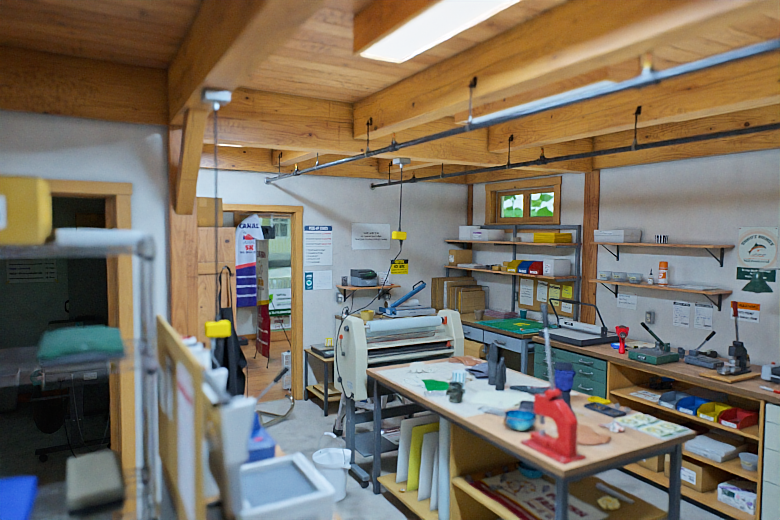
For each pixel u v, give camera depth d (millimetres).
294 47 2661
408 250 6458
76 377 4288
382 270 6300
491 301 6508
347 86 3369
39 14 2303
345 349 3999
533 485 2970
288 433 4909
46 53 2777
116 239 1691
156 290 3145
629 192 4824
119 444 3159
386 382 3517
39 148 2832
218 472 1686
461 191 6790
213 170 5305
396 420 5262
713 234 4194
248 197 5487
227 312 3461
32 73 2753
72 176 2910
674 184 4458
